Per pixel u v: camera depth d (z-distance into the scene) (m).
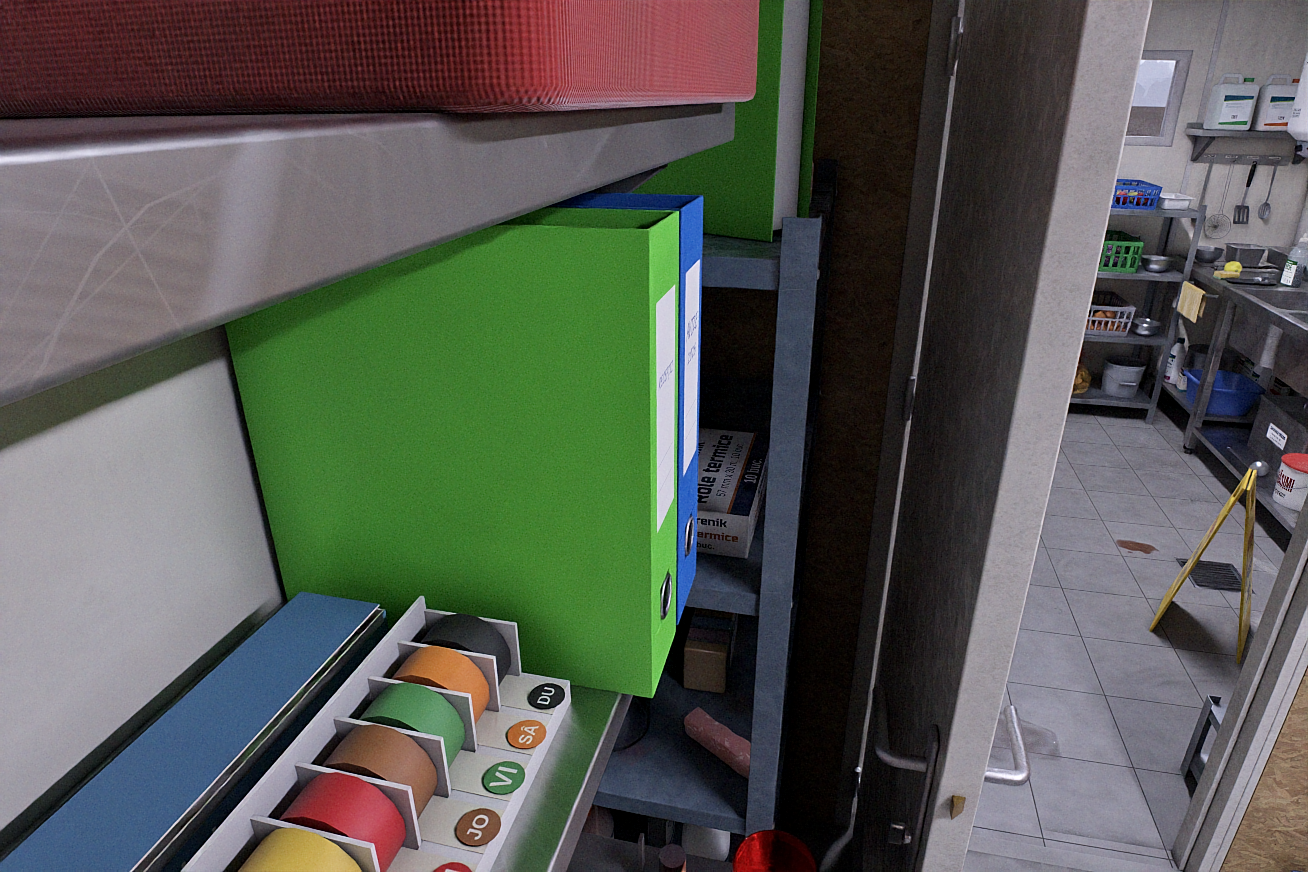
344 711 0.446
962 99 1.170
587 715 0.520
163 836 0.358
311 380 0.498
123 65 0.194
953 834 0.873
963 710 0.806
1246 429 3.974
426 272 0.450
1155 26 4.086
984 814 2.026
